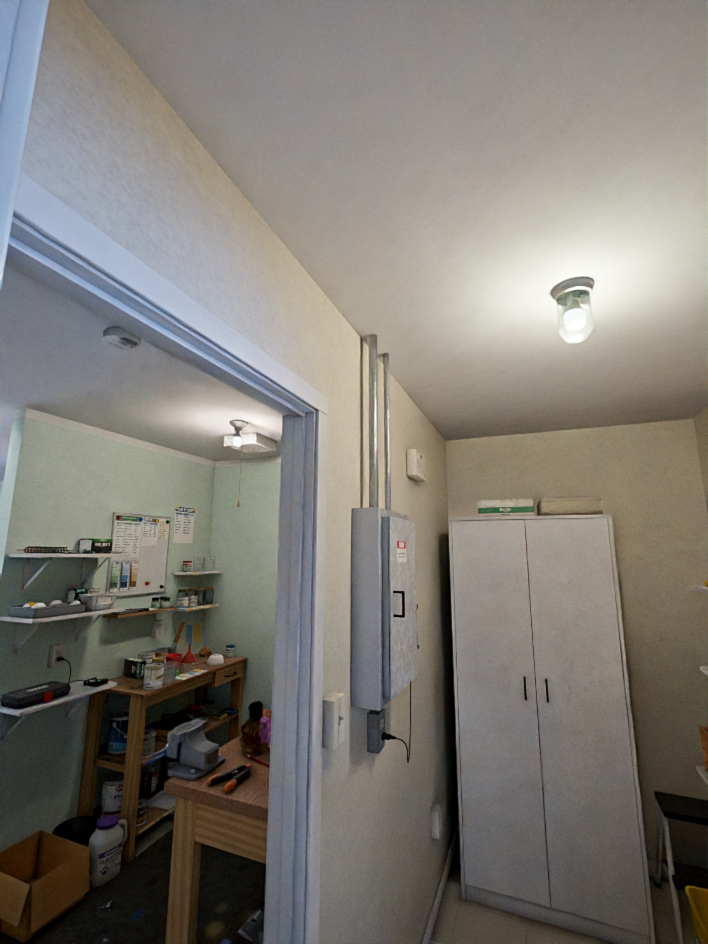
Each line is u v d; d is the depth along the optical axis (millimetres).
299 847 1051
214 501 3850
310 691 1114
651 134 840
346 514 1408
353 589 1397
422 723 2080
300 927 1018
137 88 724
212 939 1926
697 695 2378
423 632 2211
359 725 1392
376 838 1460
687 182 948
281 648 1158
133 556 3051
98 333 1624
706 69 727
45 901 1971
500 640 2286
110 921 2016
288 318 1142
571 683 2134
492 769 2199
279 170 925
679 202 1003
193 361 919
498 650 2282
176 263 780
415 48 699
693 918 1733
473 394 2227
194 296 817
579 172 925
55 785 2485
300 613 1155
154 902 2127
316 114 806
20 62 158
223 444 3302
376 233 1106
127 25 671
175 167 794
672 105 786
